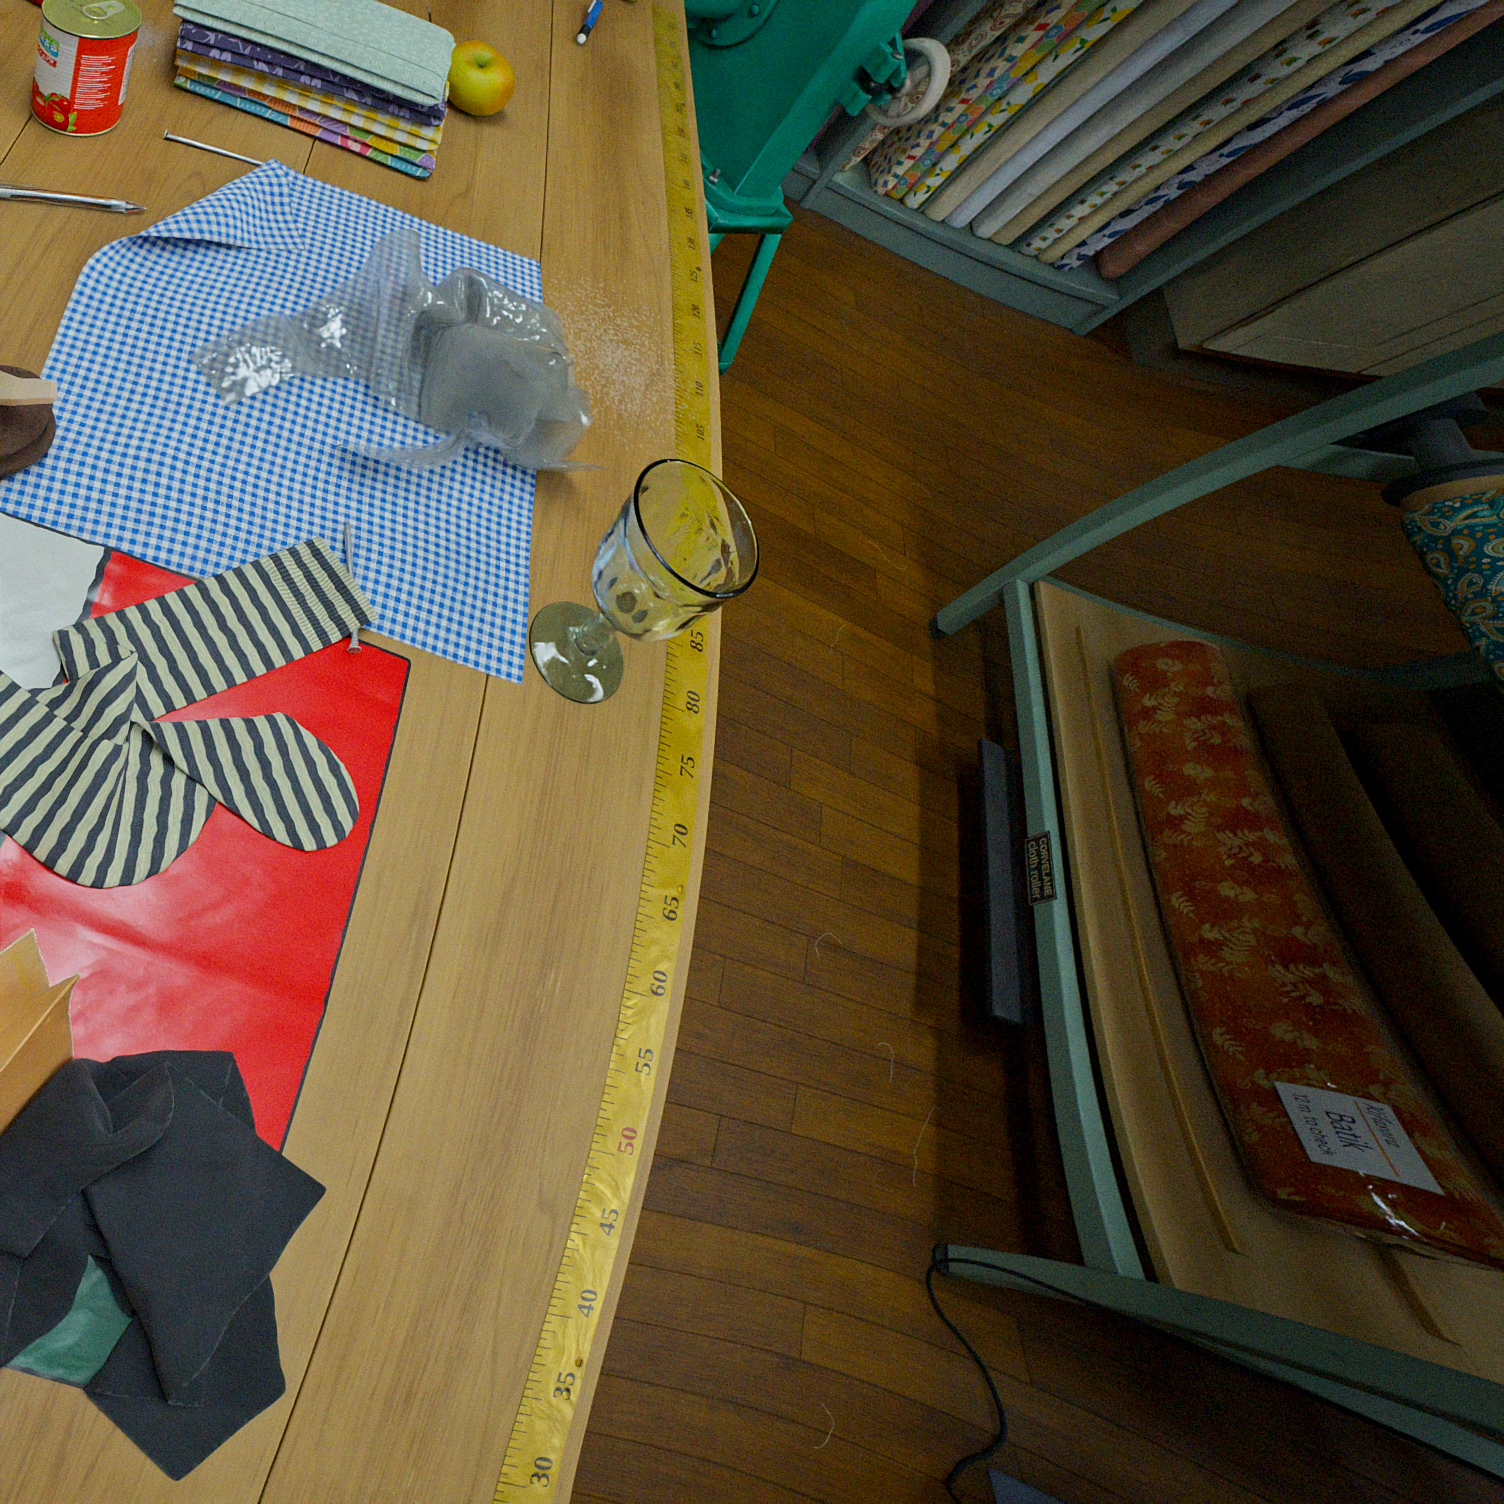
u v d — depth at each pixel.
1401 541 2.229
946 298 2.438
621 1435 1.287
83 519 0.732
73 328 0.795
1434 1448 1.056
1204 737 1.461
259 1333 0.536
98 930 0.624
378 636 0.724
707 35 1.604
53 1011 0.475
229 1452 0.515
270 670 0.702
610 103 1.037
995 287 2.442
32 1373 0.524
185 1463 0.509
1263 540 2.199
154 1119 0.529
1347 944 1.458
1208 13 1.970
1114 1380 1.393
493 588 0.750
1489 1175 1.332
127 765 0.663
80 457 0.748
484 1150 0.598
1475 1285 1.269
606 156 0.989
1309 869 1.509
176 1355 0.514
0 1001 0.480
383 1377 0.539
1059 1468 1.336
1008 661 1.947
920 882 1.702
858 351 2.269
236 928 0.636
